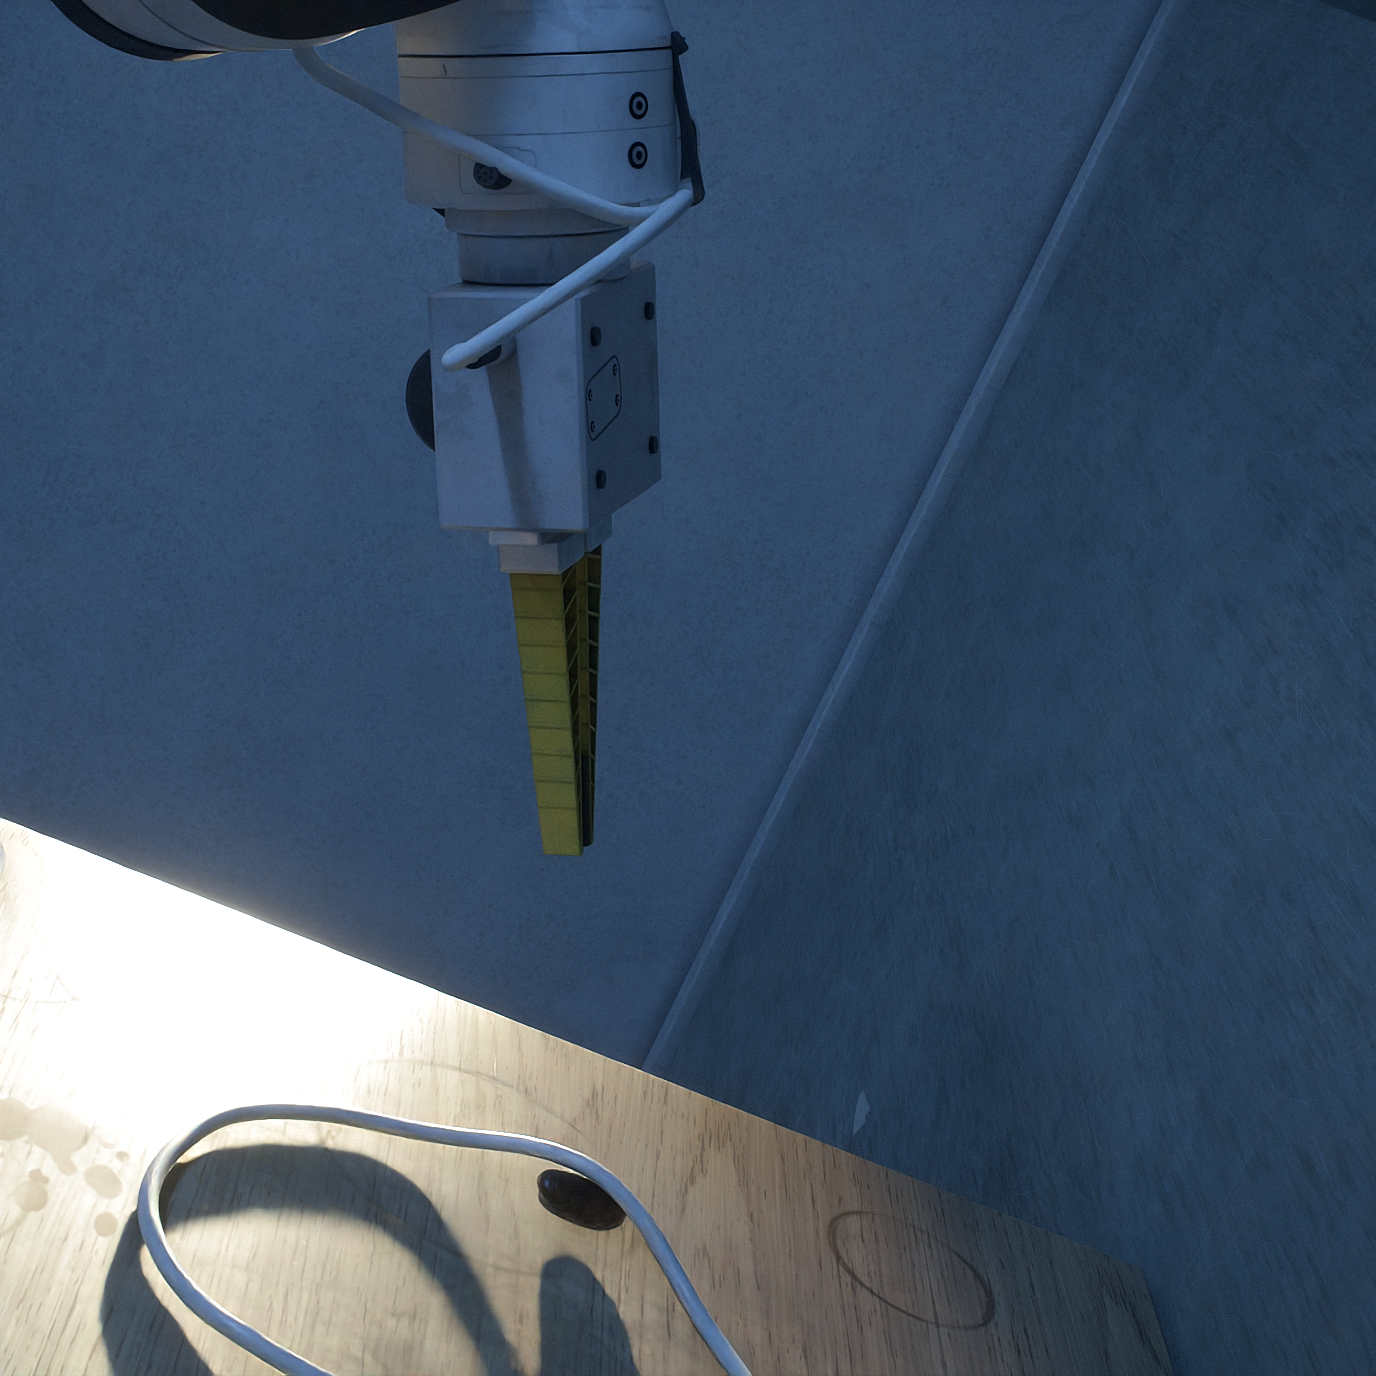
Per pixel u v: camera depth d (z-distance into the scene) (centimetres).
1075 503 171.6
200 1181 86.4
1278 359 143.1
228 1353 79.0
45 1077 88.3
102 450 205.2
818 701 221.6
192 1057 93.4
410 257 202.5
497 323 77.2
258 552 210.0
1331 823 111.5
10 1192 81.6
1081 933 136.7
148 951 99.0
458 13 78.8
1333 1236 96.4
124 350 202.4
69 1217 81.8
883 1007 167.7
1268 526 133.9
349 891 222.6
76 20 85.7
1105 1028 127.7
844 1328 95.7
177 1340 78.5
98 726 213.9
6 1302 76.7
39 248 198.5
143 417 204.6
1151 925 127.3
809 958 192.2
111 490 206.5
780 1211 101.6
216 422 205.5
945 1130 145.4
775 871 215.7
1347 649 117.4
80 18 85.3
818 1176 105.6
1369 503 121.8
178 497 207.4
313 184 199.4
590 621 89.7
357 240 201.5
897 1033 162.2
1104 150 200.2
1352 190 142.4
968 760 171.7
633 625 216.7
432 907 224.2
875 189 205.3
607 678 218.2
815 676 220.6
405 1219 89.8
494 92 79.4
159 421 204.9
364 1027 100.8
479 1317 86.4
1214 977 117.1
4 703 212.1
